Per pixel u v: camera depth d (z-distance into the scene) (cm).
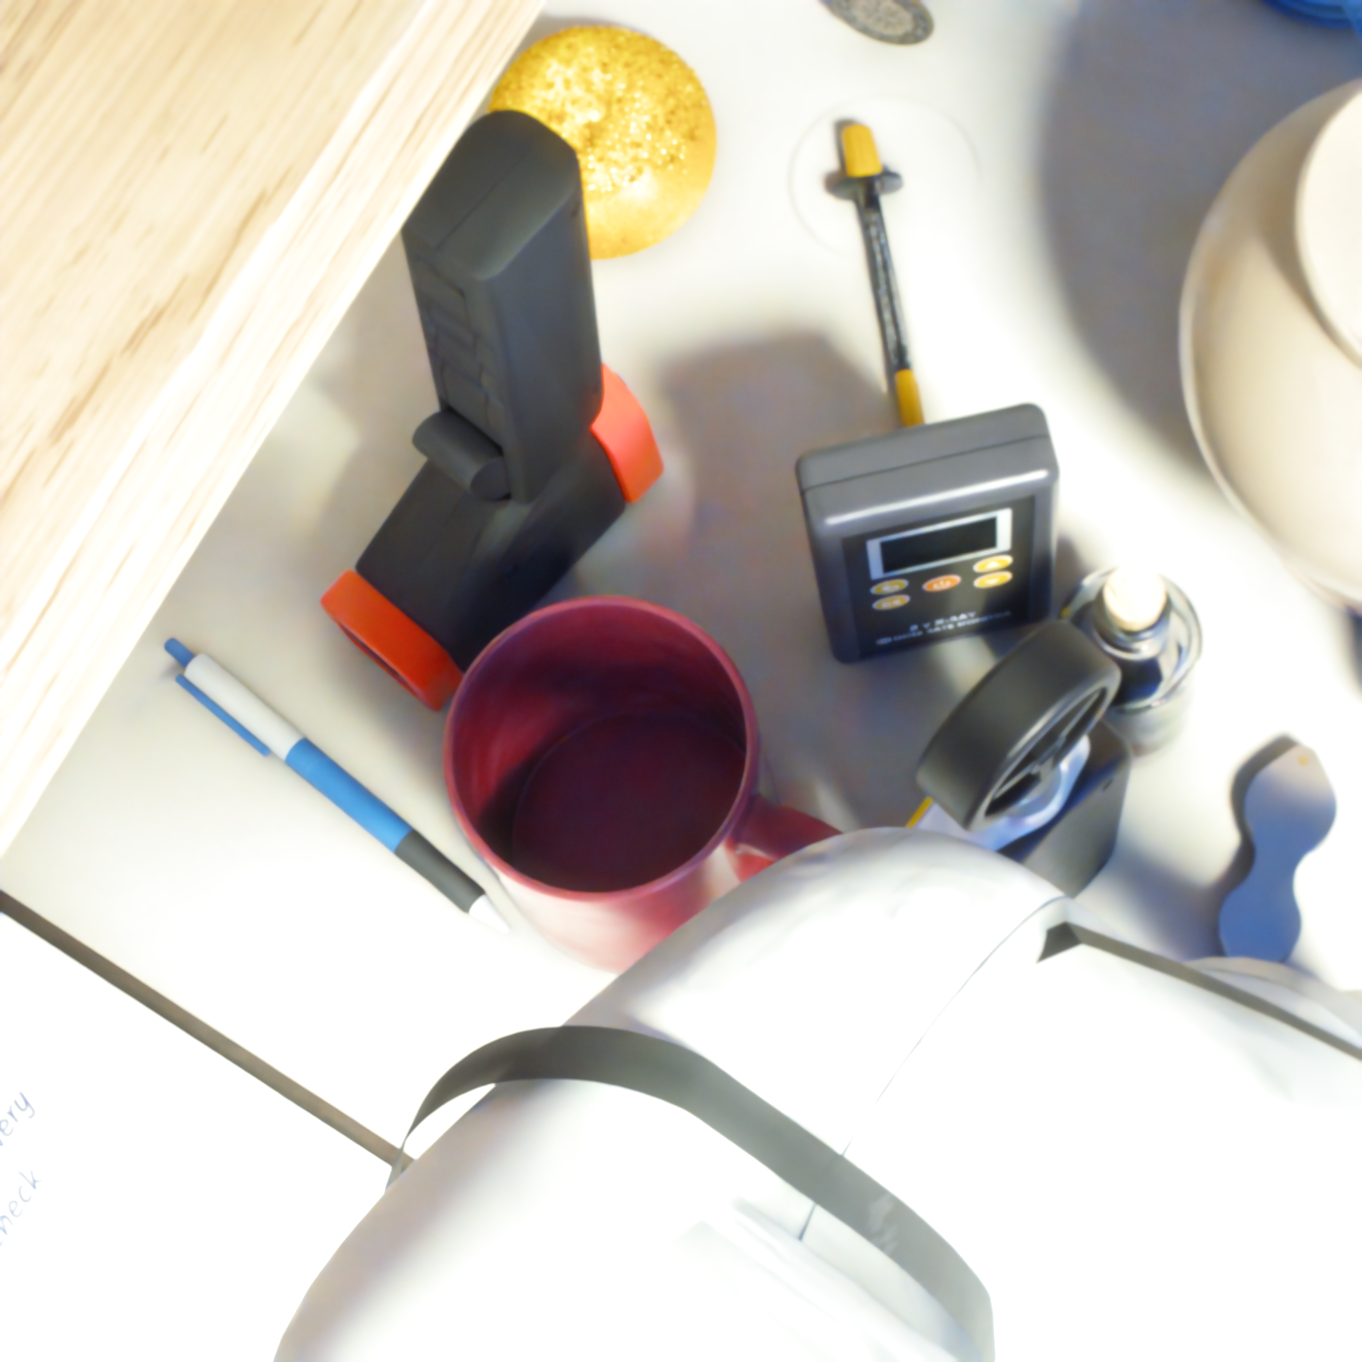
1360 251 61.3
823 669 79.6
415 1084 80.0
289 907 81.9
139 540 32.8
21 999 81.7
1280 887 74.3
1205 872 75.9
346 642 83.1
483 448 74.2
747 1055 39.1
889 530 68.2
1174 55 80.6
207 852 82.8
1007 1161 39.7
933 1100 40.6
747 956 40.4
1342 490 64.0
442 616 78.3
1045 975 41.1
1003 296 80.4
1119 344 79.3
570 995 79.5
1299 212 61.9
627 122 80.4
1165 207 79.8
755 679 80.0
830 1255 42.3
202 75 32.4
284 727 82.0
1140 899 76.2
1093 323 79.6
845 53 83.0
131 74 32.6
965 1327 38.9
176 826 83.2
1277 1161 38.6
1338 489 64.1
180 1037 80.3
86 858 83.7
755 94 83.4
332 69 32.0
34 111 32.8
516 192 65.2
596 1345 35.0
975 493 66.8
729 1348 35.1
